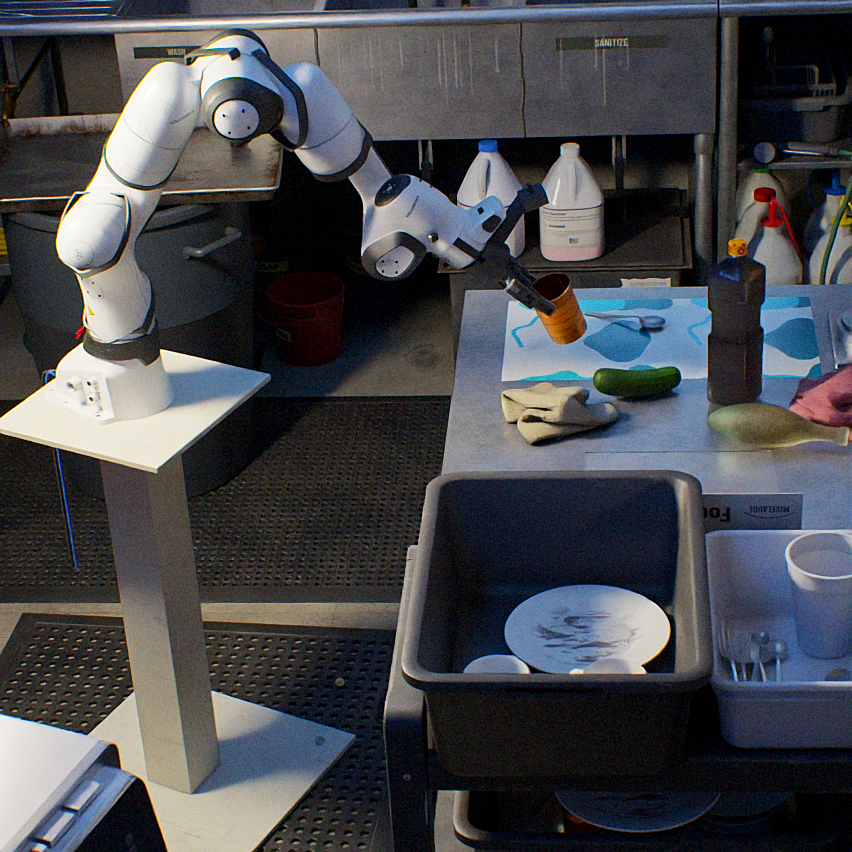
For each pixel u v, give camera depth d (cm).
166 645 391.3
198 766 407.9
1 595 471.3
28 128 499.4
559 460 351.4
